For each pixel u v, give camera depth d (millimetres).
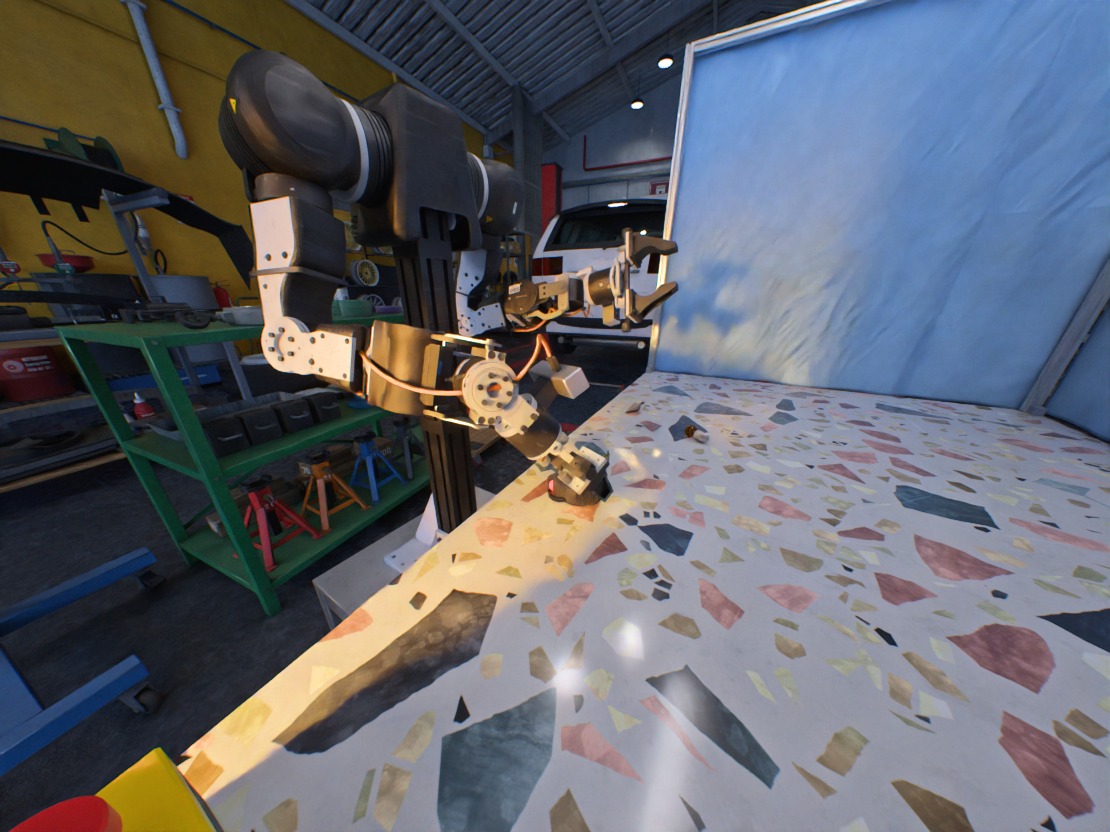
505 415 335
